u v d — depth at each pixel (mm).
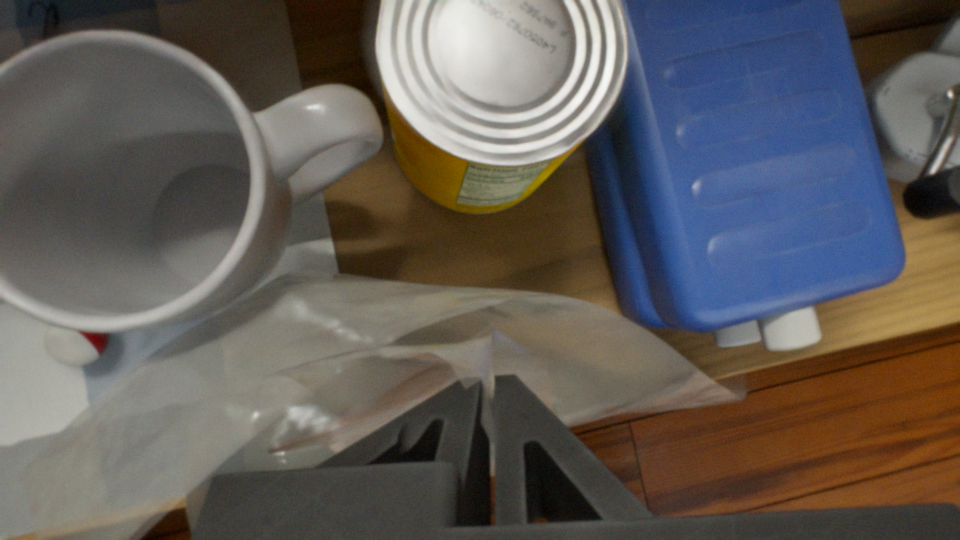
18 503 267
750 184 235
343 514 78
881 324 311
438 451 98
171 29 284
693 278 232
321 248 285
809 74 241
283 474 83
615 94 199
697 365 300
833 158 239
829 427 1091
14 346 270
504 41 196
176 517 979
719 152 236
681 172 234
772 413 1083
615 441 1053
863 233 240
